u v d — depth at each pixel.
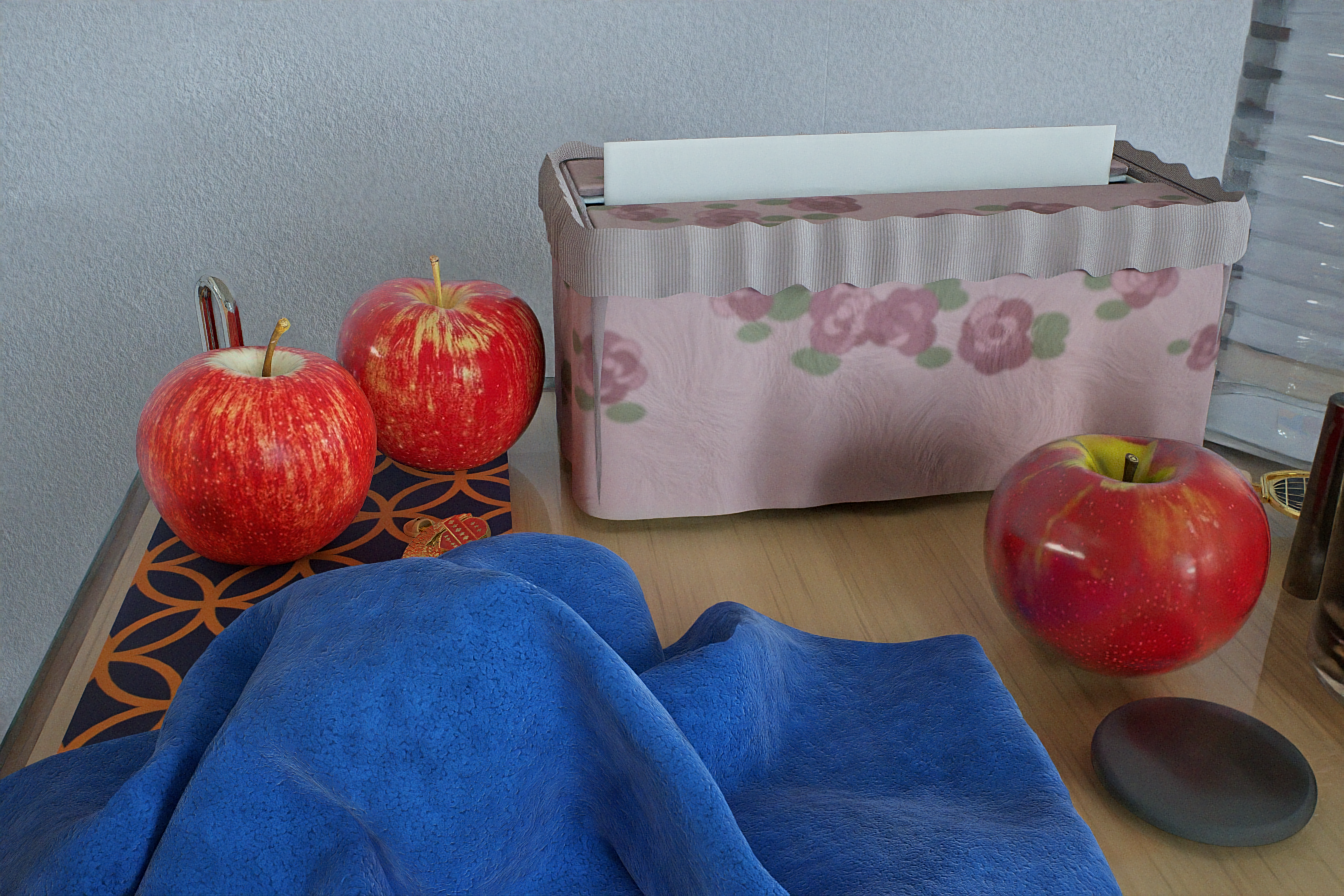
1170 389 0.477
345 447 0.413
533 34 0.842
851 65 0.881
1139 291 0.457
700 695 0.328
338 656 0.279
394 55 0.835
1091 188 0.486
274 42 0.821
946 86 0.897
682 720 0.325
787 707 0.357
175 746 0.289
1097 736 0.347
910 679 0.366
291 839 0.279
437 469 0.482
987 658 0.368
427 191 0.877
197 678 0.307
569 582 0.370
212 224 0.865
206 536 0.408
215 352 0.424
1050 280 0.448
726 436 0.450
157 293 0.880
